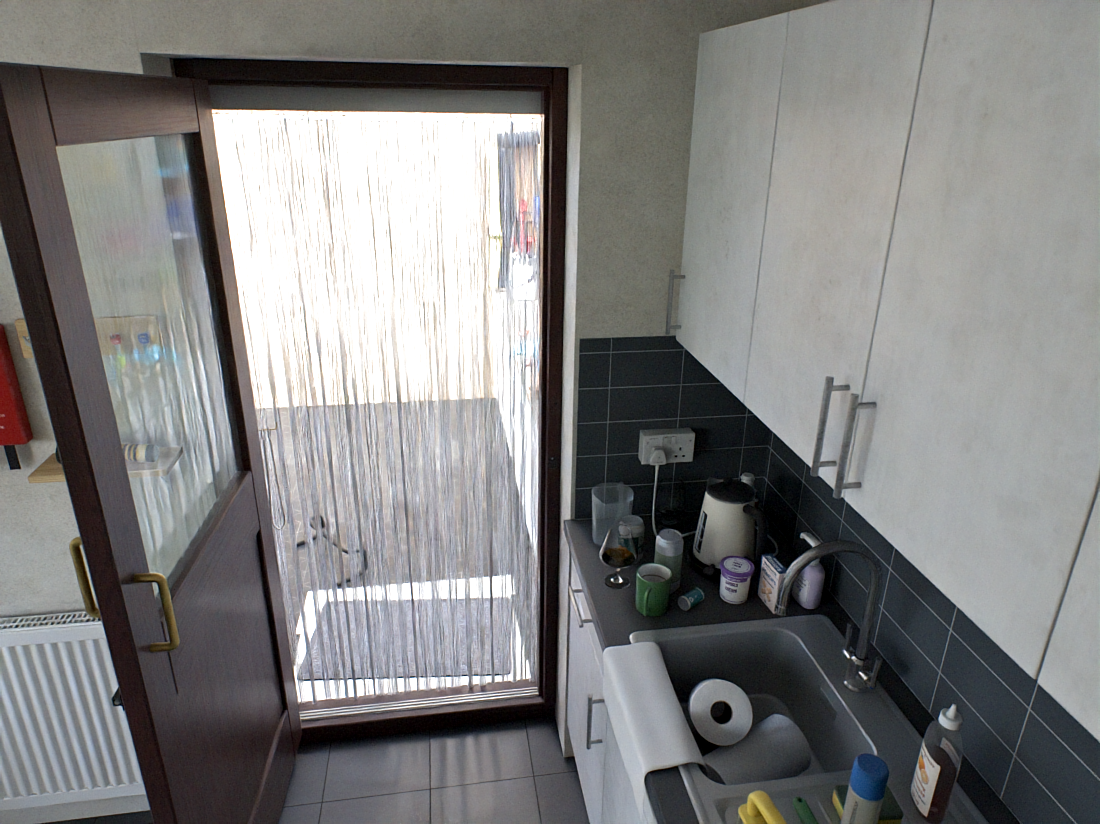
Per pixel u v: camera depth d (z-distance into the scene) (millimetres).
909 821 1313
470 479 4511
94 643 2040
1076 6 742
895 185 1043
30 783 2181
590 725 1911
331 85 1917
